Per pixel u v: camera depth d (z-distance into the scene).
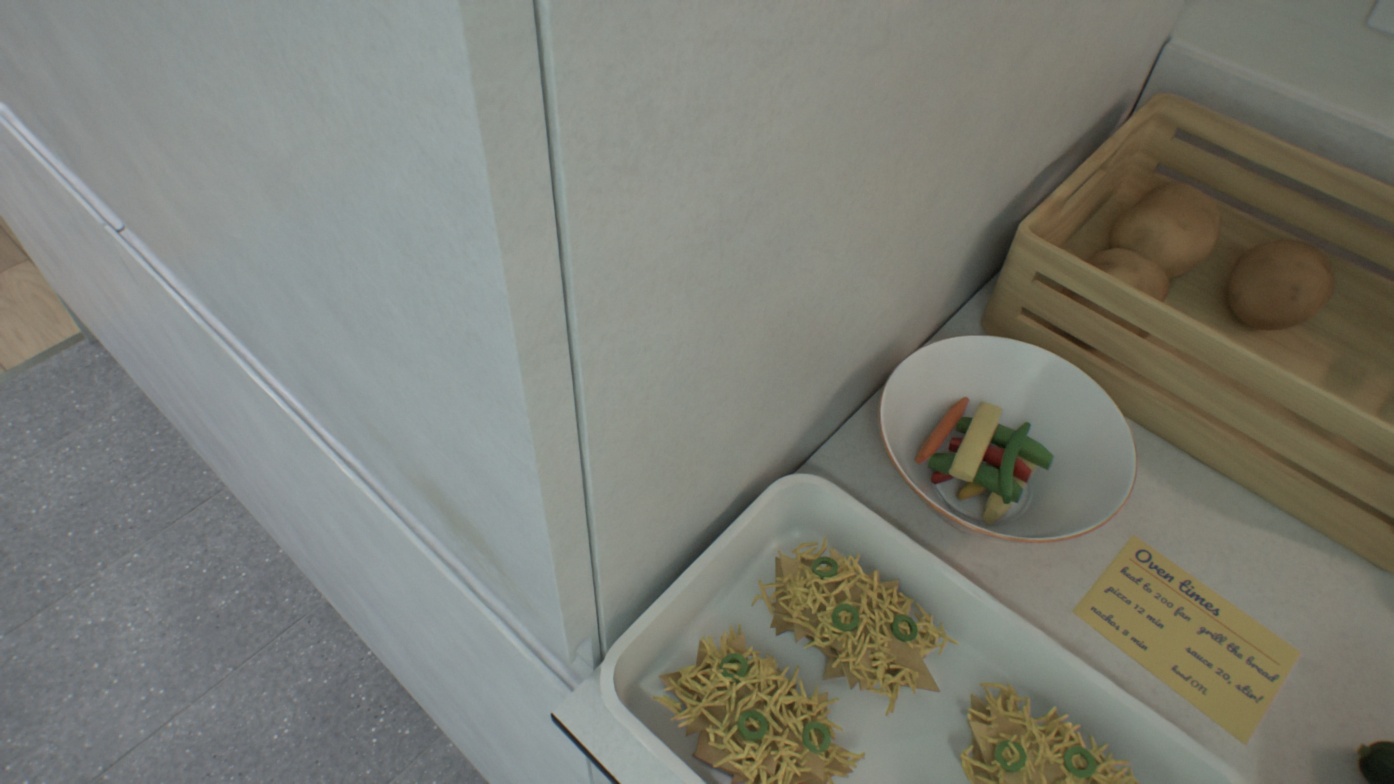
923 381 0.591
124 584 1.491
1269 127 0.719
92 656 1.413
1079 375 0.577
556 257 0.286
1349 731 0.501
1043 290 0.623
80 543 1.536
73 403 1.723
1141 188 0.777
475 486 0.421
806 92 0.345
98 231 0.830
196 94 0.384
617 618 0.500
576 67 0.244
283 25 0.281
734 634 0.503
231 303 0.583
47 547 1.530
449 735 1.169
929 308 0.640
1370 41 0.654
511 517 0.408
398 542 0.644
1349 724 0.504
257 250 0.460
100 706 1.365
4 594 1.474
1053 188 0.726
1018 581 0.554
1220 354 0.558
